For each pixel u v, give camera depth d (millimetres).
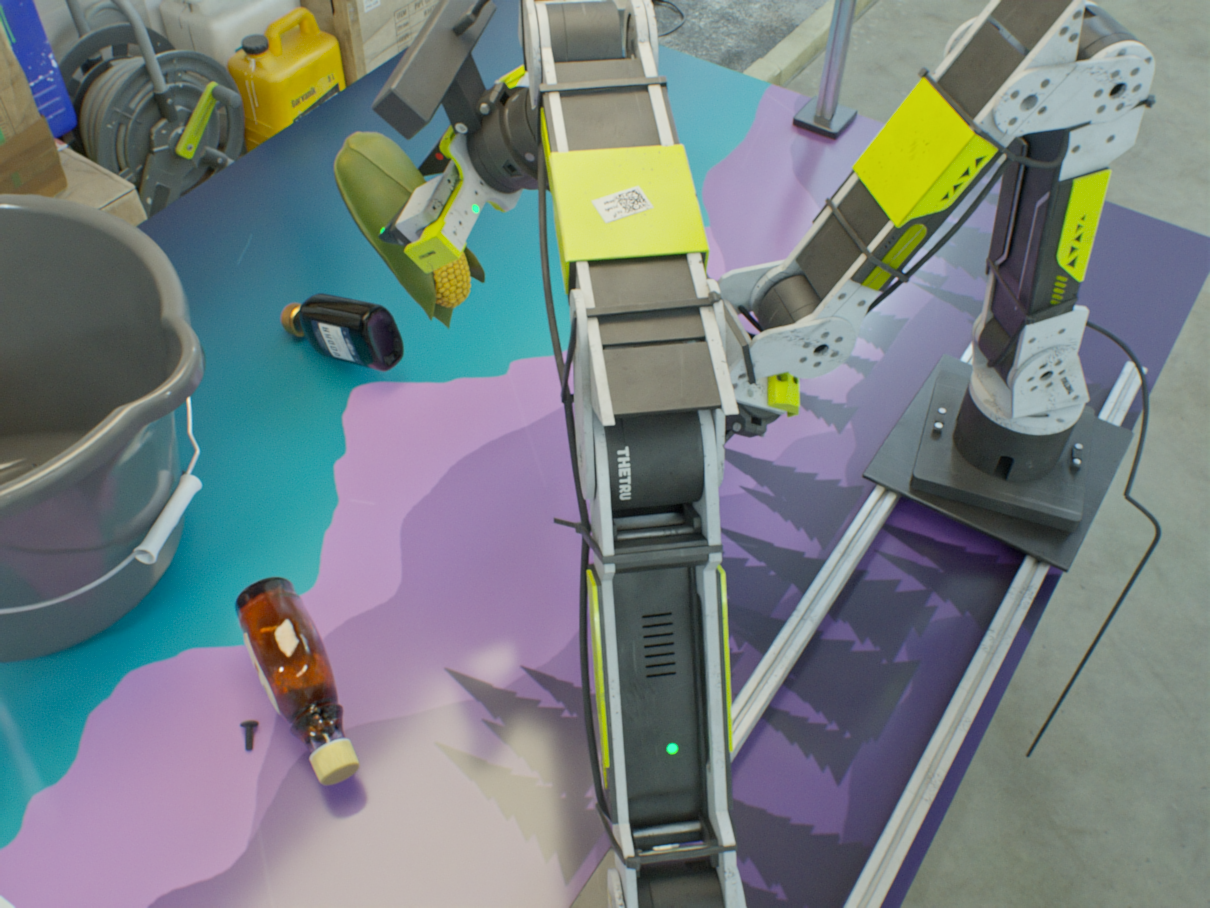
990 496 1012
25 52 1794
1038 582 978
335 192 1349
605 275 566
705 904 628
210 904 810
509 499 1053
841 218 811
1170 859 1672
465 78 754
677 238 576
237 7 2183
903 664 947
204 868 826
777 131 1449
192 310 1212
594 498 600
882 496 1042
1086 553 2031
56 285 973
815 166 1401
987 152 744
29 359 1020
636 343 545
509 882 824
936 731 886
